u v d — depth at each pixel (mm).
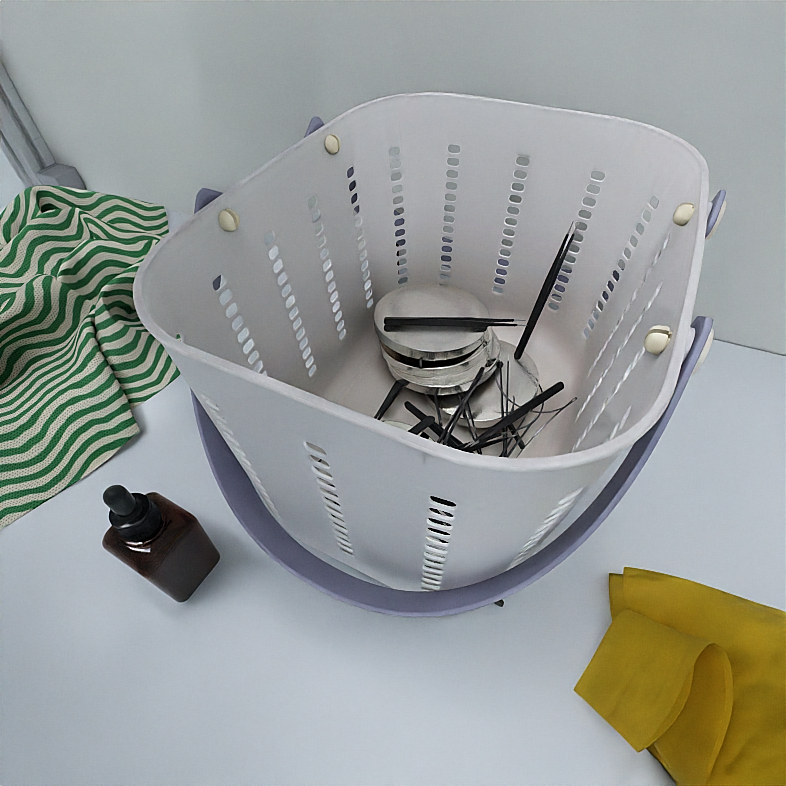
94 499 367
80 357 427
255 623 307
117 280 468
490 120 350
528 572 223
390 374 444
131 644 300
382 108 350
